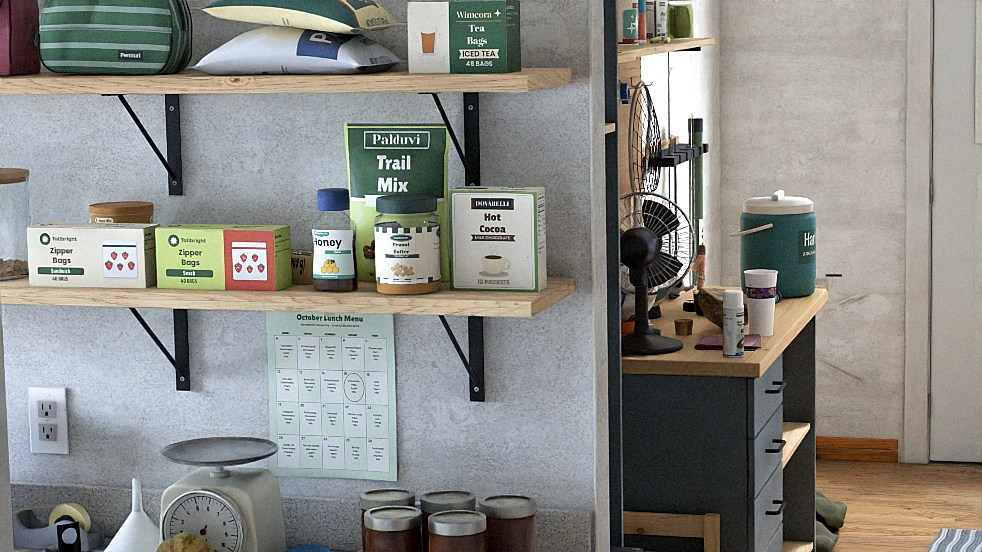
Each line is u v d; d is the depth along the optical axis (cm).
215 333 345.0
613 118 472.5
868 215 794.2
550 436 331.5
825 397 807.8
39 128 348.9
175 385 348.3
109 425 352.6
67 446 354.7
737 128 803.4
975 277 786.3
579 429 330.1
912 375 795.8
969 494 751.0
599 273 331.1
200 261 319.5
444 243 323.2
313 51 310.1
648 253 531.2
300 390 342.0
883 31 783.7
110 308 349.7
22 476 358.4
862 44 786.4
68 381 353.6
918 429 797.9
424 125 322.3
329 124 334.8
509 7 304.2
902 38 782.1
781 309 606.0
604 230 333.9
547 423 331.4
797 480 653.7
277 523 332.2
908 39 779.8
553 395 330.5
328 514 341.0
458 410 335.2
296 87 307.2
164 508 325.2
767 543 548.5
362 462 340.6
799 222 624.1
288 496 343.0
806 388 649.1
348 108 333.6
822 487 765.6
